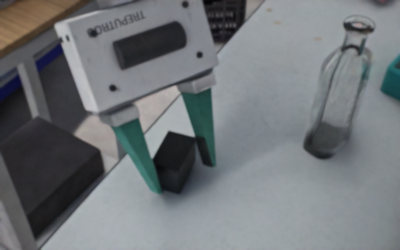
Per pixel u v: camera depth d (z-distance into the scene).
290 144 0.543
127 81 0.434
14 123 1.842
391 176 0.513
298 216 0.477
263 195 0.494
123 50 0.418
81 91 0.438
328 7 0.741
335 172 0.516
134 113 0.438
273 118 0.572
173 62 0.455
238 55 0.656
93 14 0.413
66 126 1.834
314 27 0.704
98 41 0.417
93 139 1.789
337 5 0.745
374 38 0.686
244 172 0.514
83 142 1.432
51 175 1.345
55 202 1.336
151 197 0.491
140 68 0.439
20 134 1.453
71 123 1.845
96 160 1.423
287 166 0.521
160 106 1.916
